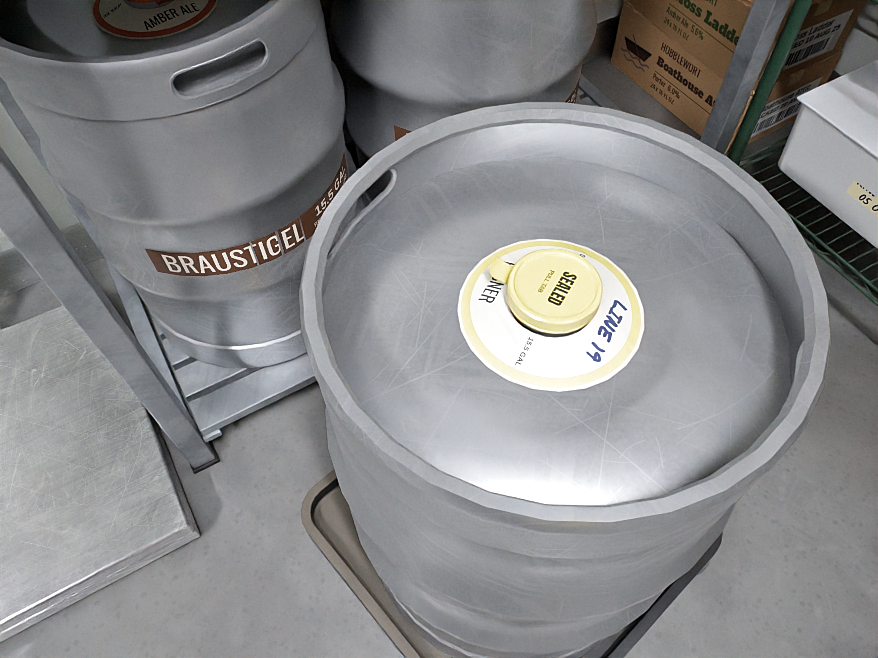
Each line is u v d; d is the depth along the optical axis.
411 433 0.507
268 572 1.088
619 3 1.691
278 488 1.163
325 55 0.889
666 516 0.419
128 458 1.113
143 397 0.968
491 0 0.866
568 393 0.524
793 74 1.482
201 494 1.160
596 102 1.546
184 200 0.847
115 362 0.888
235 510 1.144
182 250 0.923
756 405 0.515
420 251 0.604
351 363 0.540
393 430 0.508
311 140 0.901
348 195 0.569
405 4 0.883
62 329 1.253
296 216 0.954
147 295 1.069
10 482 1.094
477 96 0.966
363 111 1.101
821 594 1.056
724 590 1.062
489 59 0.931
